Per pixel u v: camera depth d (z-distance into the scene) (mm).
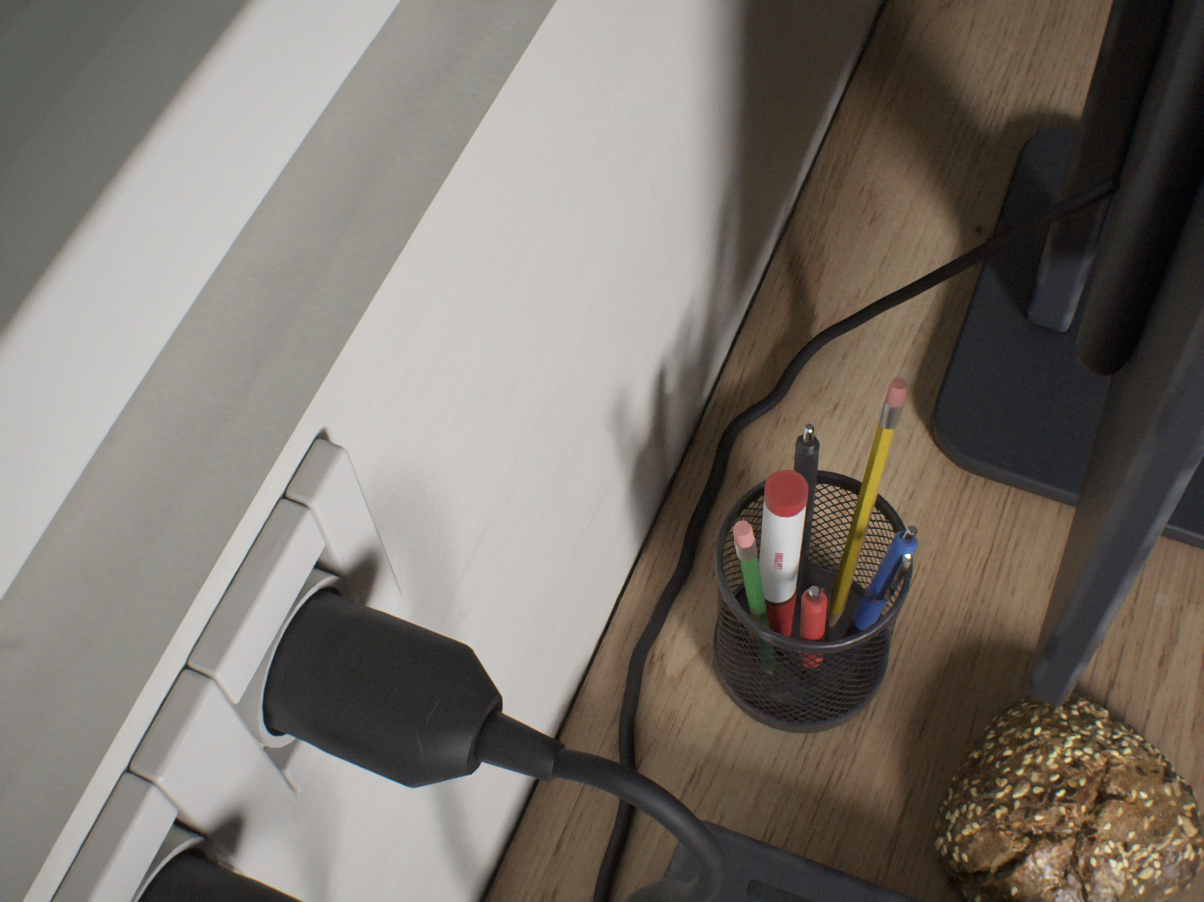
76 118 328
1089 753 625
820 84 815
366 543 377
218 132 344
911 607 709
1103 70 618
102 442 341
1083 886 606
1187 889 628
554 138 443
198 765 323
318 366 349
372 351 367
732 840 600
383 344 372
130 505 332
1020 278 792
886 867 644
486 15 408
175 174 333
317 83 381
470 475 465
